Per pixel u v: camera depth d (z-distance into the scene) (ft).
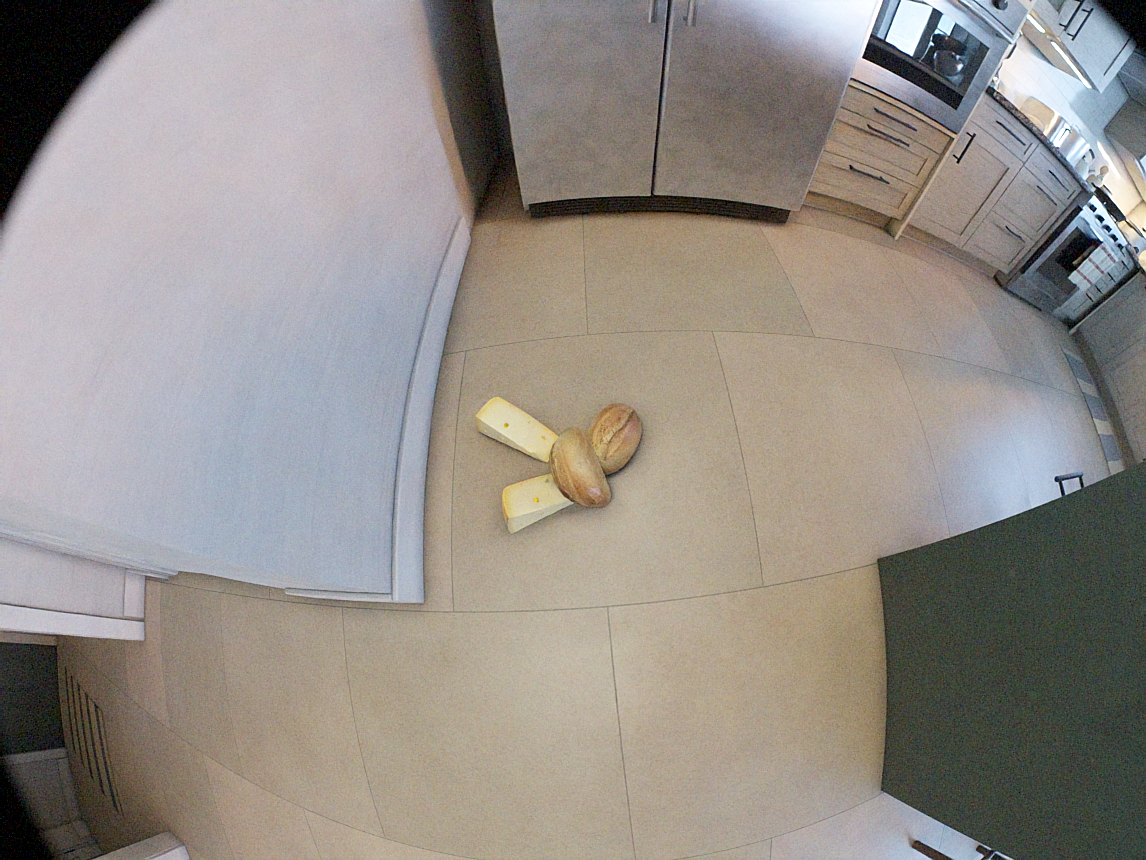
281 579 1.228
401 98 1.223
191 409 0.568
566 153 2.420
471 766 1.907
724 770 1.954
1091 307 3.108
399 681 2.048
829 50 1.138
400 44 0.876
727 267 3.131
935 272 3.581
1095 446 2.999
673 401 2.668
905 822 1.678
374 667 2.060
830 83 1.462
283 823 1.435
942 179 2.418
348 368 1.533
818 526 2.437
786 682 2.133
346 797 1.684
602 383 2.695
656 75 1.660
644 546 2.376
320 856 1.393
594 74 1.630
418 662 2.100
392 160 1.450
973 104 1.157
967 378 2.977
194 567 0.936
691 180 2.806
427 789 1.813
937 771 1.320
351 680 2.010
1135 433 2.555
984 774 0.942
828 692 2.103
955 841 1.490
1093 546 0.625
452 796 1.816
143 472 0.389
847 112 2.040
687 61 1.509
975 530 1.402
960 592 1.495
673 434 2.594
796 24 0.986
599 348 2.786
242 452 0.829
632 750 1.999
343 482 1.521
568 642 2.195
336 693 1.963
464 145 2.564
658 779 1.937
